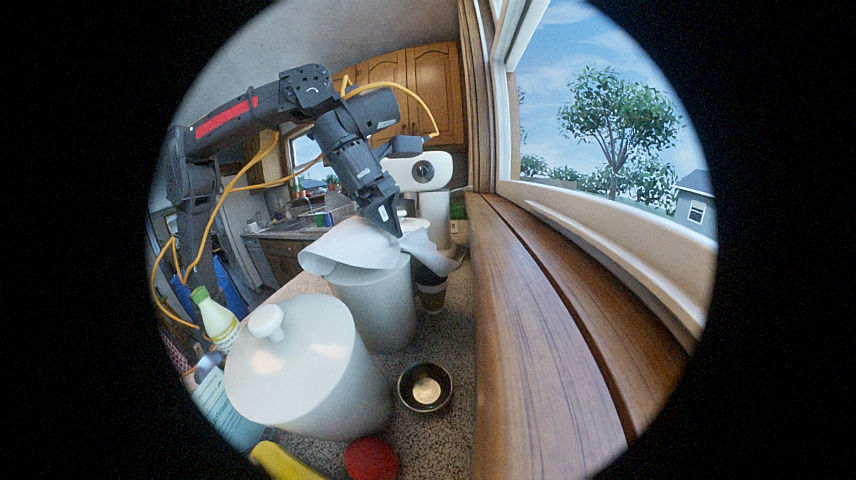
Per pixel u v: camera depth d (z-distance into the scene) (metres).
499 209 0.235
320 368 0.074
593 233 0.074
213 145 0.082
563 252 0.099
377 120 0.162
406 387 0.175
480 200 0.315
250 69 0.324
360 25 0.391
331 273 0.186
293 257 1.075
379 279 0.178
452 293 0.388
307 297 0.141
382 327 0.208
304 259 0.184
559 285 0.069
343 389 0.076
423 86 0.709
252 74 0.373
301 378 0.063
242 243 1.322
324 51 0.511
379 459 0.067
